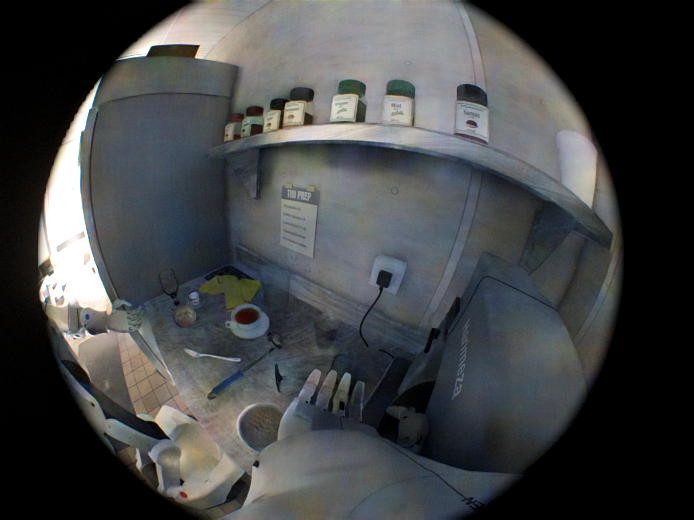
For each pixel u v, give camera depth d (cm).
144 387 65.2
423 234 43.9
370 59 30.2
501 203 29.4
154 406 57.1
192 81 37.4
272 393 38.1
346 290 64.0
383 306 57.8
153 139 39.4
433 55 20.8
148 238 55.0
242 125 46.0
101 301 105.5
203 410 27.3
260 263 83.5
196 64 31.8
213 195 79.9
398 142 22.7
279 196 66.6
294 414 9.8
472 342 12.7
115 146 23.9
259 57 45.5
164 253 64.7
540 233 22.4
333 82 39.2
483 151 16.2
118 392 42.1
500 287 15.0
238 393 35.5
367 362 51.0
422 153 36.7
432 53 20.6
